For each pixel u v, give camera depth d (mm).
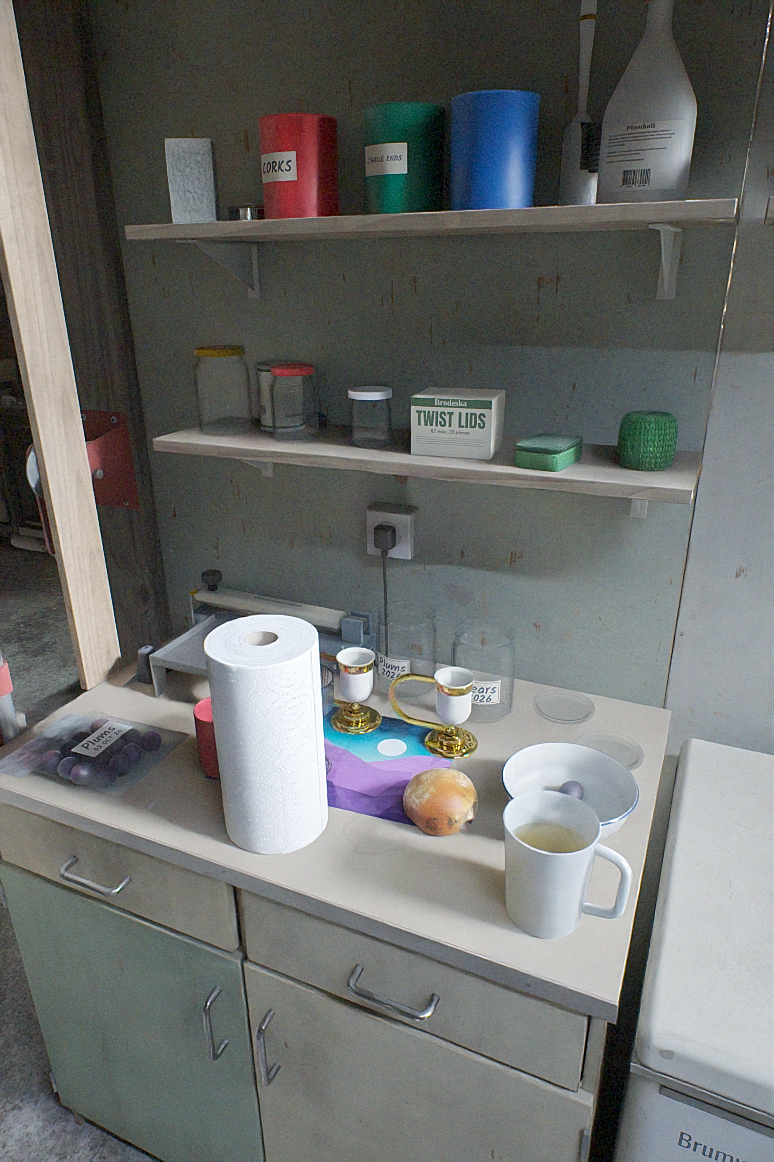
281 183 1054
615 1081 1562
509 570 1316
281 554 1510
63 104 1305
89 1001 1256
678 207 831
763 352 1039
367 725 1231
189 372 1445
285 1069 1085
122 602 1693
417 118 968
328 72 1144
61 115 1314
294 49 1153
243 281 1285
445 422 1087
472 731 1229
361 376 1300
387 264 1212
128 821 1040
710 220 838
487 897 906
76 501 1270
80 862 1115
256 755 914
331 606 1505
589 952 832
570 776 1085
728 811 1041
